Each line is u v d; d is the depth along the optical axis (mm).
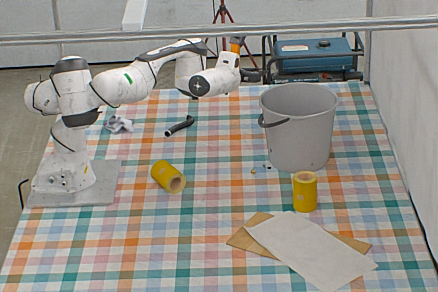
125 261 2652
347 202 2884
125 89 2547
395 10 3061
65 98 2541
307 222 2775
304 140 2976
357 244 2667
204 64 2753
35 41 1599
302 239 2694
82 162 2983
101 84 2521
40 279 2593
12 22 5976
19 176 4822
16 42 1600
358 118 3412
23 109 5572
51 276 2603
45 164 3002
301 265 2583
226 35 1591
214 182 3037
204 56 2741
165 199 2954
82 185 3002
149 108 3577
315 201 2838
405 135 2992
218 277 2561
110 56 6116
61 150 2945
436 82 2489
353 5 5977
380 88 3459
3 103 5665
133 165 3168
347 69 5028
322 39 5206
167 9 5958
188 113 3520
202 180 3052
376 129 3325
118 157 3226
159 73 5973
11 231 4345
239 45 2788
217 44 5663
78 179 2985
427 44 2560
